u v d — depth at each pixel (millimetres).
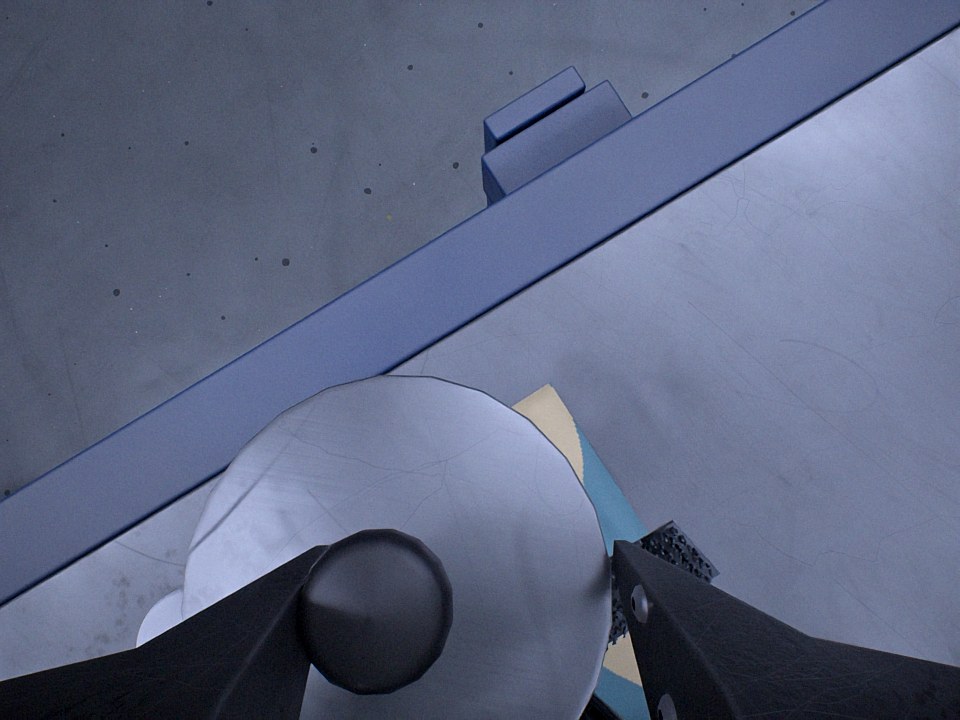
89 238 1274
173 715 72
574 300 269
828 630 255
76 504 274
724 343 265
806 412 261
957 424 258
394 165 1256
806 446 260
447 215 1244
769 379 263
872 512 257
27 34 1311
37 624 270
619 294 268
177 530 270
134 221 1273
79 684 78
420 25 1274
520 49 1261
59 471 275
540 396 266
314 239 1253
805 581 256
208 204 1268
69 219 1279
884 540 256
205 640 89
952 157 266
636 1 1257
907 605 254
